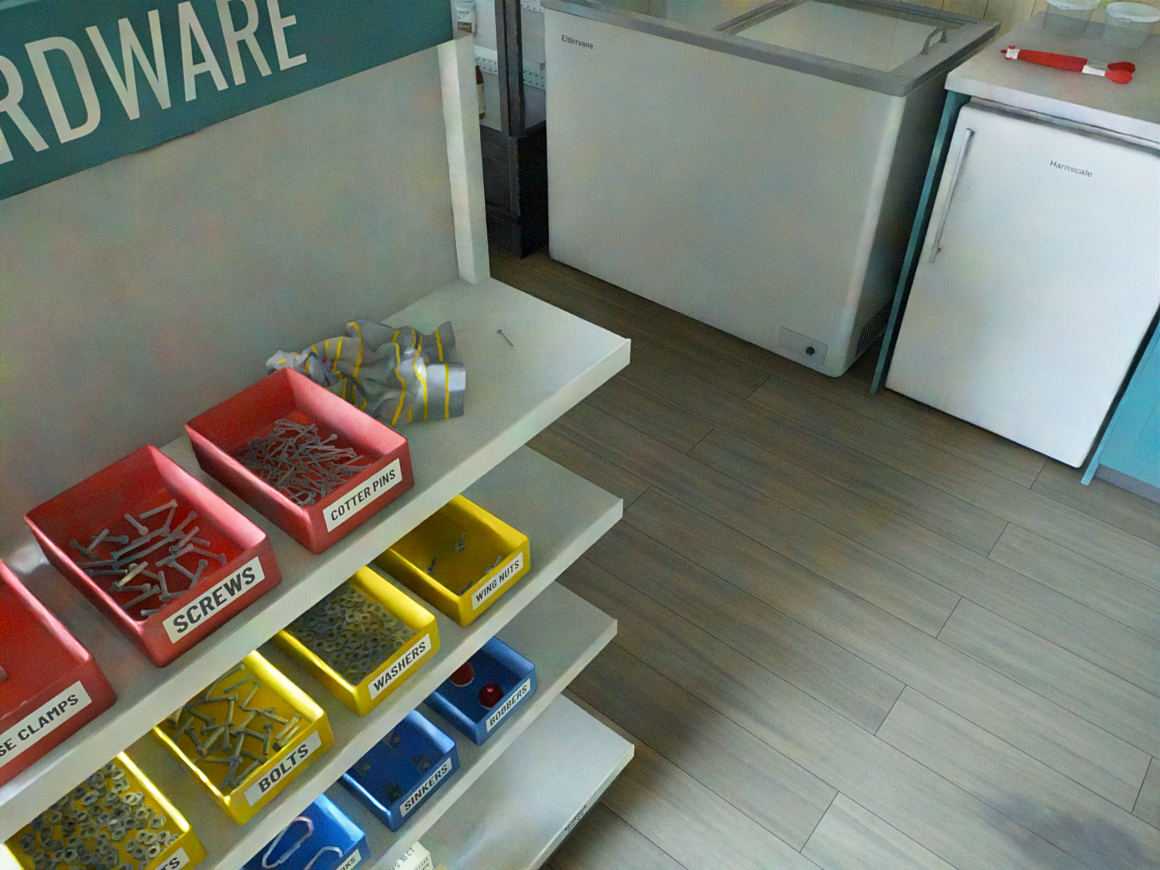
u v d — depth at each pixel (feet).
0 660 2.452
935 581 6.882
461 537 3.946
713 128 8.018
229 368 3.218
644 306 9.744
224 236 2.980
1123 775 5.688
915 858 5.297
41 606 2.361
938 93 7.421
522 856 4.878
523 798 5.127
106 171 2.589
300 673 3.477
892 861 5.284
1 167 2.277
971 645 6.439
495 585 3.679
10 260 2.484
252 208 3.019
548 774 5.237
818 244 7.938
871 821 5.466
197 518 2.858
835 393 8.618
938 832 5.414
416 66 3.308
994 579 6.898
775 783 5.651
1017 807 5.531
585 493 4.225
